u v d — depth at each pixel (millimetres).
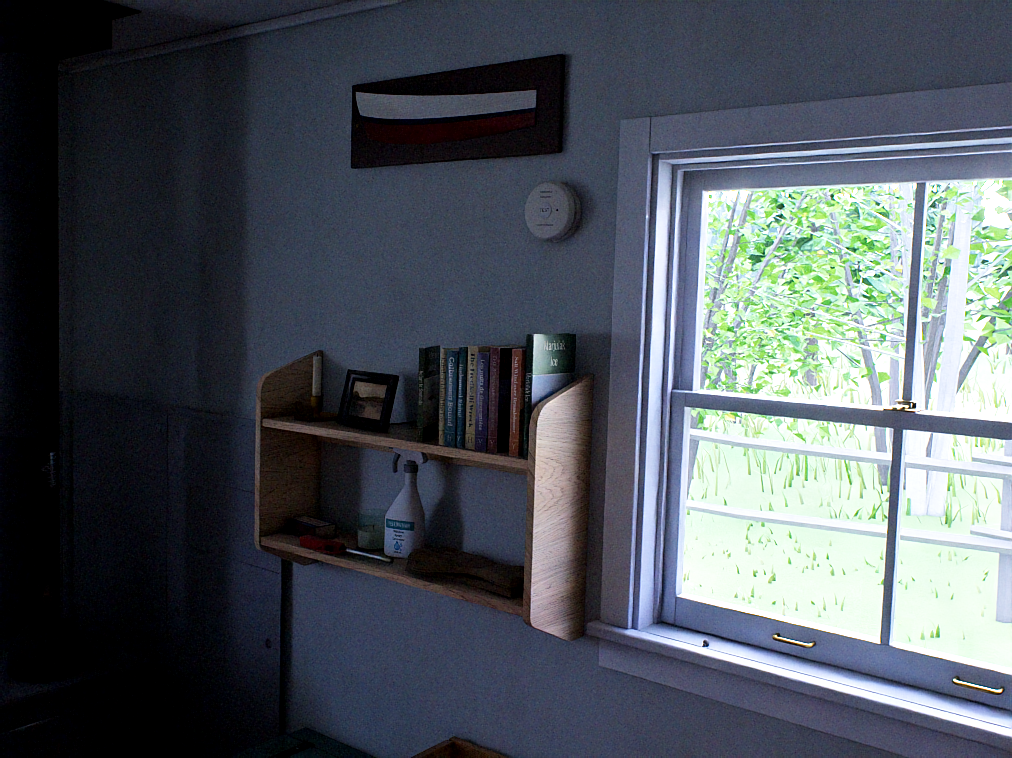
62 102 3199
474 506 2253
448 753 2257
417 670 2385
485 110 2125
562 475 1974
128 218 3055
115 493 3118
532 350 1931
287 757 2445
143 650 3059
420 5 2287
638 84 1948
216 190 2782
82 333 3248
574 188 2050
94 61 3103
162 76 2915
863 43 1681
